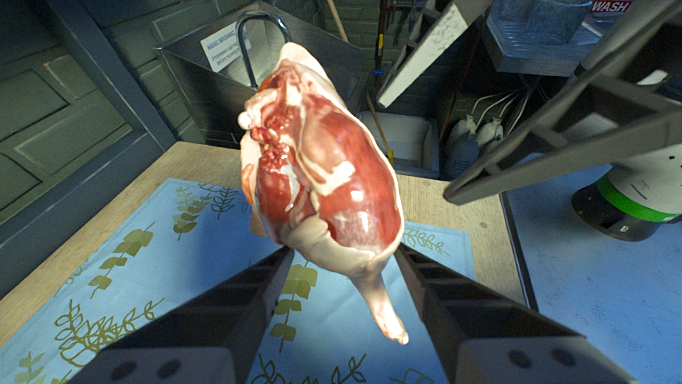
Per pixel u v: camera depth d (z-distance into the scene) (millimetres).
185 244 347
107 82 379
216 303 89
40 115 338
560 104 61
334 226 105
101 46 359
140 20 448
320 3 1284
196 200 401
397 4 1211
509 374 52
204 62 571
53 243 343
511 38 922
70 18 321
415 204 392
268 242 348
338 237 105
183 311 75
